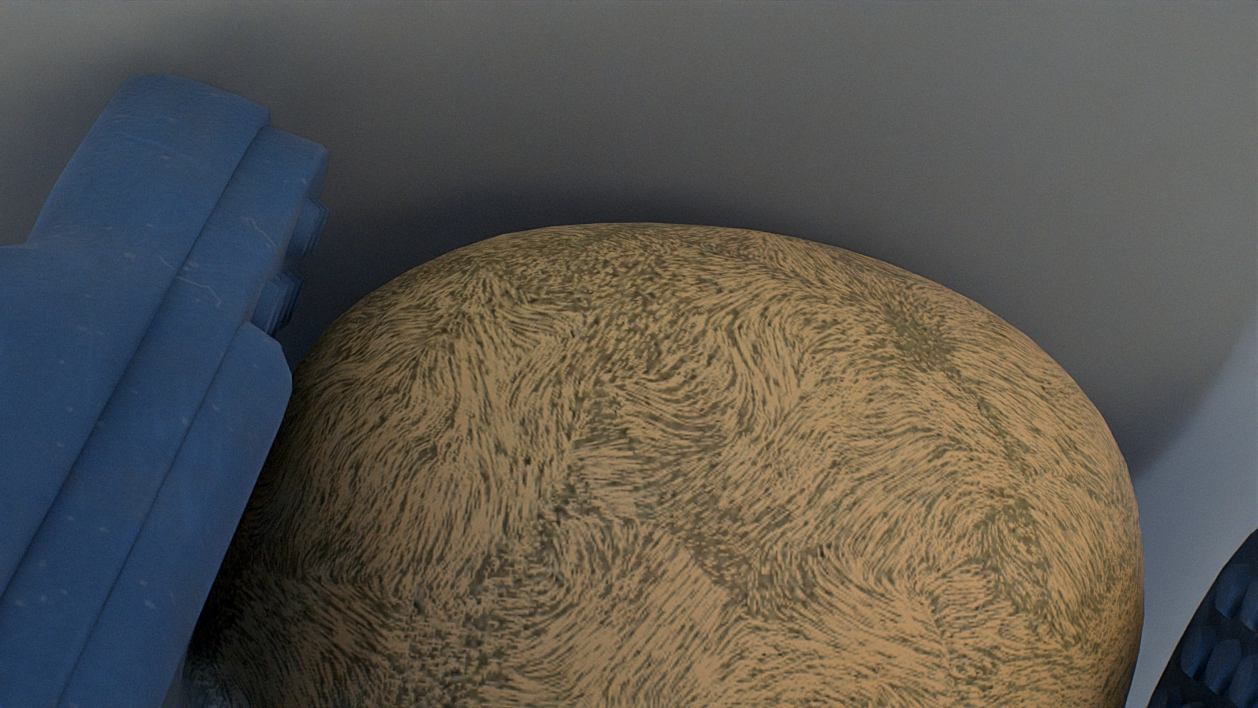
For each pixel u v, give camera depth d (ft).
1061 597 0.421
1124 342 0.527
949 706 0.408
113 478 0.327
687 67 0.492
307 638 0.400
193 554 0.325
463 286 0.419
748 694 0.394
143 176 0.390
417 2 0.478
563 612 0.390
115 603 0.308
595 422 0.399
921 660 0.405
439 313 0.415
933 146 0.506
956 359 0.430
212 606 0.425
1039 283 0.520
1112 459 0.450
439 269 0.427
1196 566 0.548
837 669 0.399
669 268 0.422
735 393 0.407
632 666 0.390
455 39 0.482
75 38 0.469
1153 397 0.533
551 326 0.409
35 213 0.478
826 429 0.408
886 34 0.496
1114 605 0.434
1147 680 0.555
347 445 0.406
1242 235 0.524
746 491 0.399
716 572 0.395
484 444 0.398
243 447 0.349
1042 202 0.514
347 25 0.477
